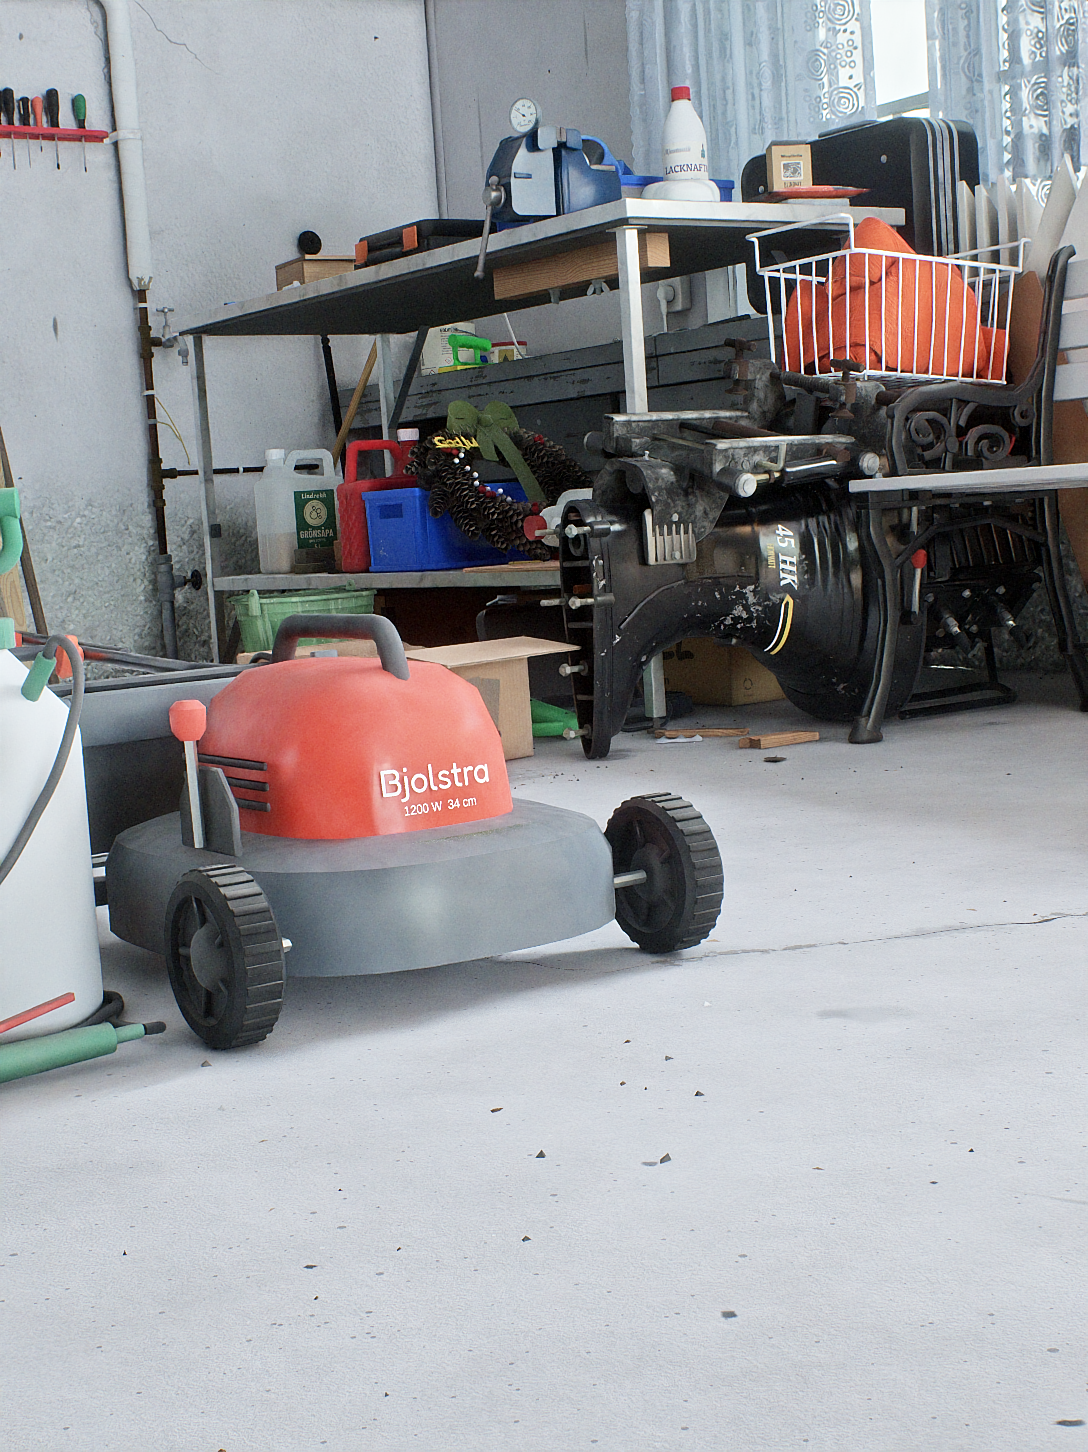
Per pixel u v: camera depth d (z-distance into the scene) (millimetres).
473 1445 895
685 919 1794
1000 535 3579
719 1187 1209
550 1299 1055
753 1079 1429
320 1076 1509
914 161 3978
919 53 4703
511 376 5066
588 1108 1385
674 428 3491
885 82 4799
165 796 2143
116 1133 1398
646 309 5249
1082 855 2189
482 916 1659
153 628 5538
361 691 1732
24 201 5290
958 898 2003
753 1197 1188
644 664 3317
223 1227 1195
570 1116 1370
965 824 2436
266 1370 990
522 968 1824
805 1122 1323
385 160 5874
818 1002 1631
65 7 5328
